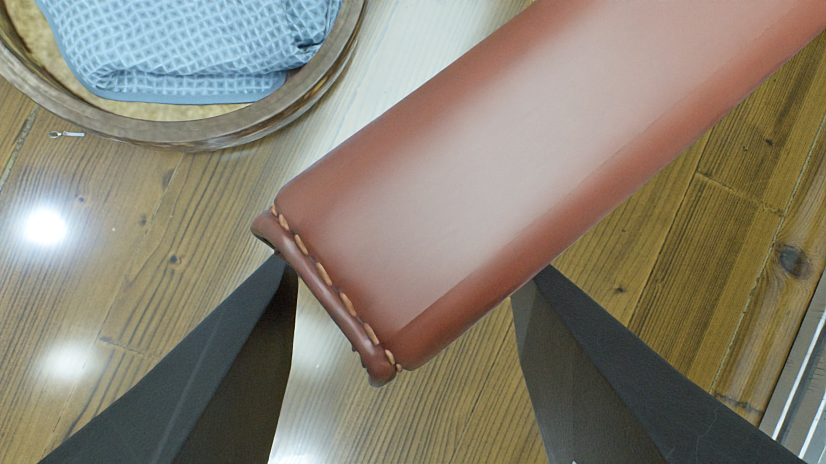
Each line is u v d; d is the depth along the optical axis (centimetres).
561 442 7.9
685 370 38.8
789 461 5.3
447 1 35.0
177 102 30.8
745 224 39.2
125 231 32.2
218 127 28.3
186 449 5.5
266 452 8.1
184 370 6.4
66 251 31.6
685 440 5.6
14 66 26.6
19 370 31.4
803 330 39.8
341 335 34.5
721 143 38.6
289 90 28.9
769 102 39.2
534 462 37.0
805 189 40.0
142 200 32.3
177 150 29.7
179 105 31.1
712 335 39.0
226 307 7.6
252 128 28.9
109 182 31.9
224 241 33.1
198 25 28.5
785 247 39.8
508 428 36.6
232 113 28.4
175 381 6.2
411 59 34.7
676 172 38.1
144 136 27.7
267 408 8.0
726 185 38.8
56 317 31.7
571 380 7.3
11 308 31.2
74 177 31.6
